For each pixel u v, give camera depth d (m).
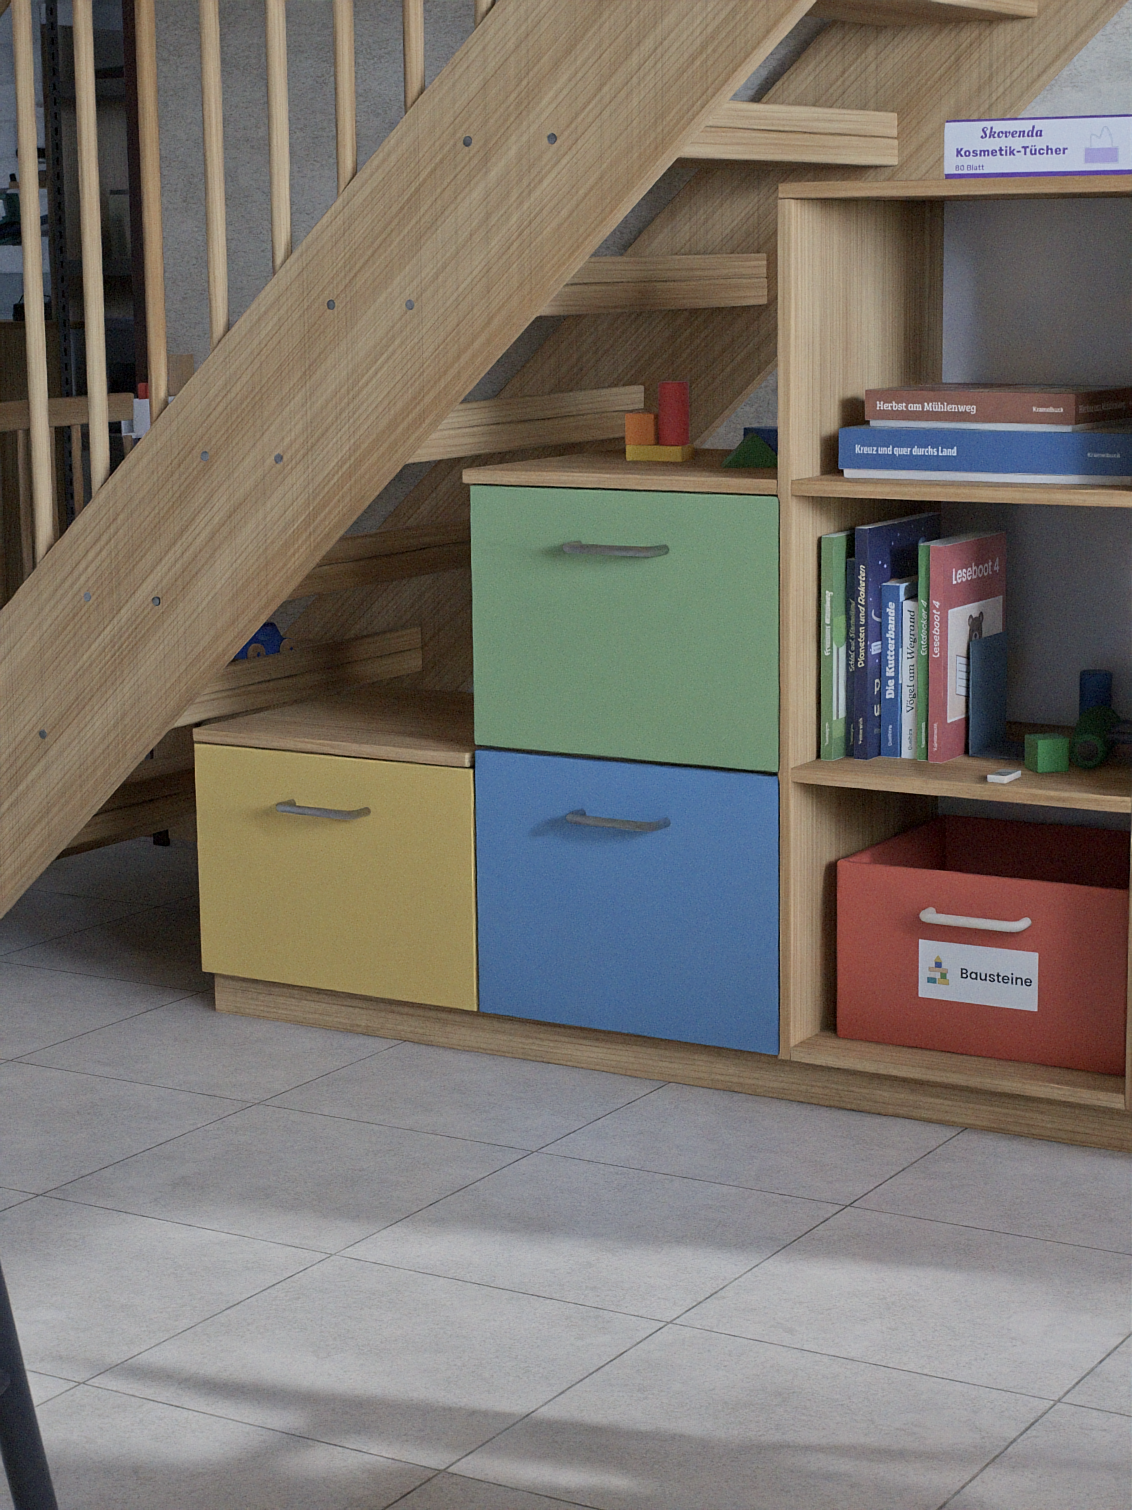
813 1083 3.541
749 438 3.589
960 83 4.117
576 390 4.518
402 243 3.622
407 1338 2.802
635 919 3.601
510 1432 2.577
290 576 3.791
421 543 4.342
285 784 3.850
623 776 3.578
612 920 3.618
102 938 4.450
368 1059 3.768
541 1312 2.866
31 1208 3.197
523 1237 3.084
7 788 4.103
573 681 3.594
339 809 3.810
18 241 8.978
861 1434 2.563
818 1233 3.084
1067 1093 3.336
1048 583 3.713
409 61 3.584
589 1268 2.988
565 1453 2.531
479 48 3.521
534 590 3.603
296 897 3.869
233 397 3.793
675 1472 2.489
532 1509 2.419
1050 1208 3.155
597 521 3.541
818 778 3.439
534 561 3.596
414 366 3.641
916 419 3.400
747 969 3.529
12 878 4.124
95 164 3.876
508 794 3.669
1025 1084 3.361
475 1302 2.895
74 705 4.015
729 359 4.373
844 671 3.502
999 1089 3.380
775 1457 2.517
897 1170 3.290
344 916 3.833
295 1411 2.630
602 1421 2.599
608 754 3.584
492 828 3.690
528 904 3.679
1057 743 3.394
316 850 3.840
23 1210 3.191
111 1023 3.959
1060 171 3.364
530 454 4.579
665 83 3.399
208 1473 2.499
